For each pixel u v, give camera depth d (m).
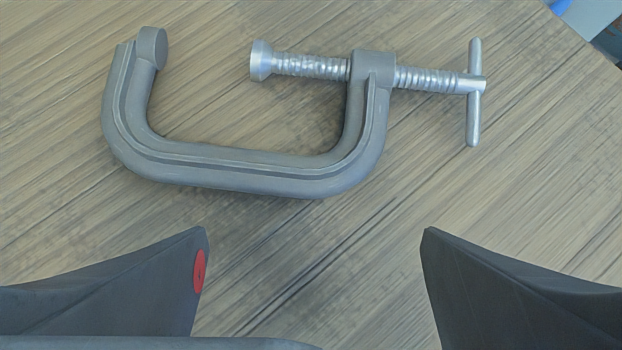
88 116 0.204
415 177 0.201
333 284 0.186
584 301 0.065
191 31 0.220
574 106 0.215
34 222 0.189
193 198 0.195
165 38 0.205
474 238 0.194
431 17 0.227
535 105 0.214
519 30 0.227
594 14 0.549
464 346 0.111
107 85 0.193
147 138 0.187
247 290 0.184
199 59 0.215
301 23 0.224
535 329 0.077
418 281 0.187
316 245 0.190
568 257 0.193
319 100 0.211
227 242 0.189
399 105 0.212
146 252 0.106
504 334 0.089
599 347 0.061
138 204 0.193
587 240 0.195
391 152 0.204
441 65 0.219
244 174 0.184
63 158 0.198
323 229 0.193
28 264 0.184
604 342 0.060
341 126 0.207
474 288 0.103
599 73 0.221
